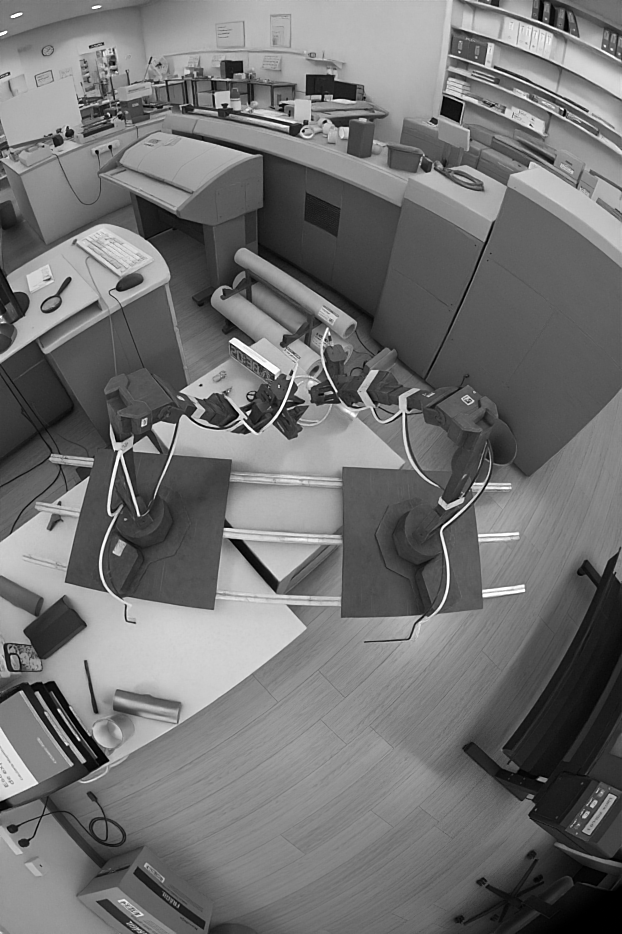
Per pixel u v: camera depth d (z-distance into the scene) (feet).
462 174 4.835
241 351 3.713
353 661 4.620
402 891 2.045
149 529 2.648
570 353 3.927
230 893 2.400
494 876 1.663
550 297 3.796
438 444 6.405
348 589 2.607
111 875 2.100
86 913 1.326
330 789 3.526
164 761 3.868
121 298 4.166
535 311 4.140
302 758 3.860
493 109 8.288
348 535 2.831
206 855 2.899
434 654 4.520
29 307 3.896
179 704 2.335
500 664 4.225
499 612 4.699
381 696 4.280
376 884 2.268
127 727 2.132
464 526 2.782
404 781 3.435
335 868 2.618
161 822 3.247
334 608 5.074
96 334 4.309
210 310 8.413
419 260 5.461
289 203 7.579
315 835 3.063
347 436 3.393
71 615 2.654
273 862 2.796
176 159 6.782
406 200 4.900
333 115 10.242
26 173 8.547
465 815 2.800
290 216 7.842
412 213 4.971
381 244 6.373
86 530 2.919
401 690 4.290
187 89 21.193
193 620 2.758
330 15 10.135
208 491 3.079
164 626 2.732
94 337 4.318
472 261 4.621
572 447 6.149
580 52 3.767
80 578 2.703
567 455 6.062
